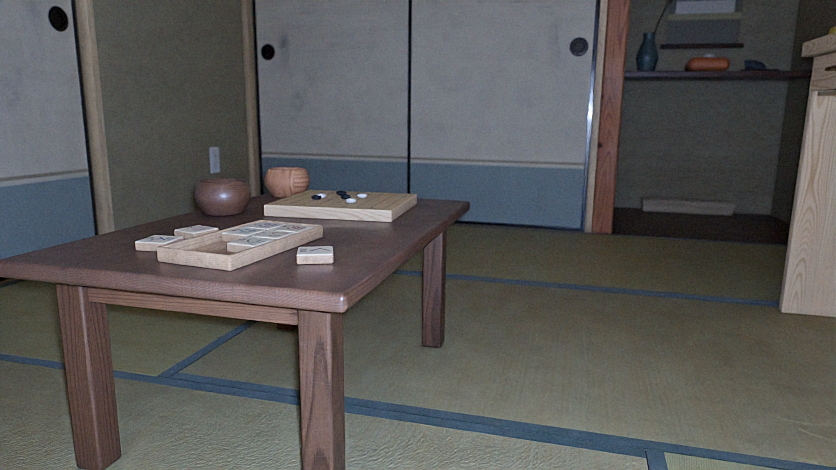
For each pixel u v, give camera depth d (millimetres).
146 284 709
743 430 1005
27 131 1865
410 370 1222
